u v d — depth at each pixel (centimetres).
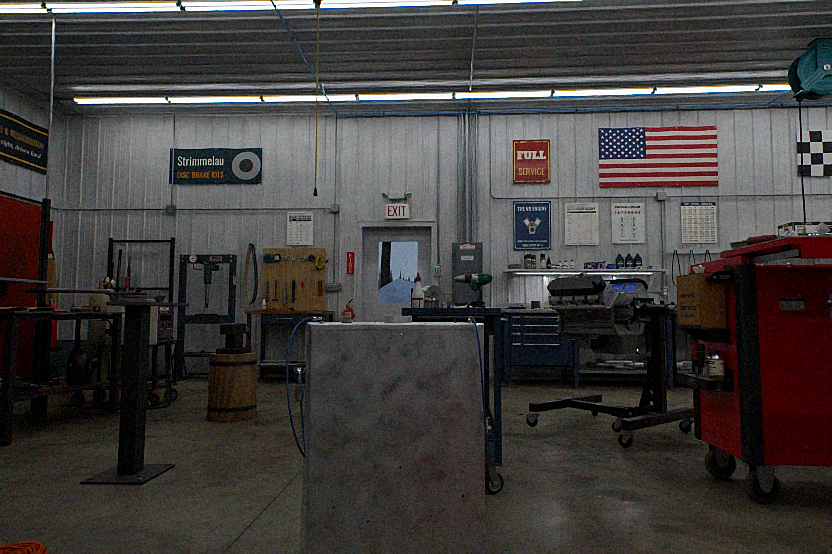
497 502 243.7
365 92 668.7
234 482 272.2
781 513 234.6
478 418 138.5
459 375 138.0
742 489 265.8
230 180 737.9
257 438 367.7
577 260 705.5
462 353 138.6
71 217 749.3
